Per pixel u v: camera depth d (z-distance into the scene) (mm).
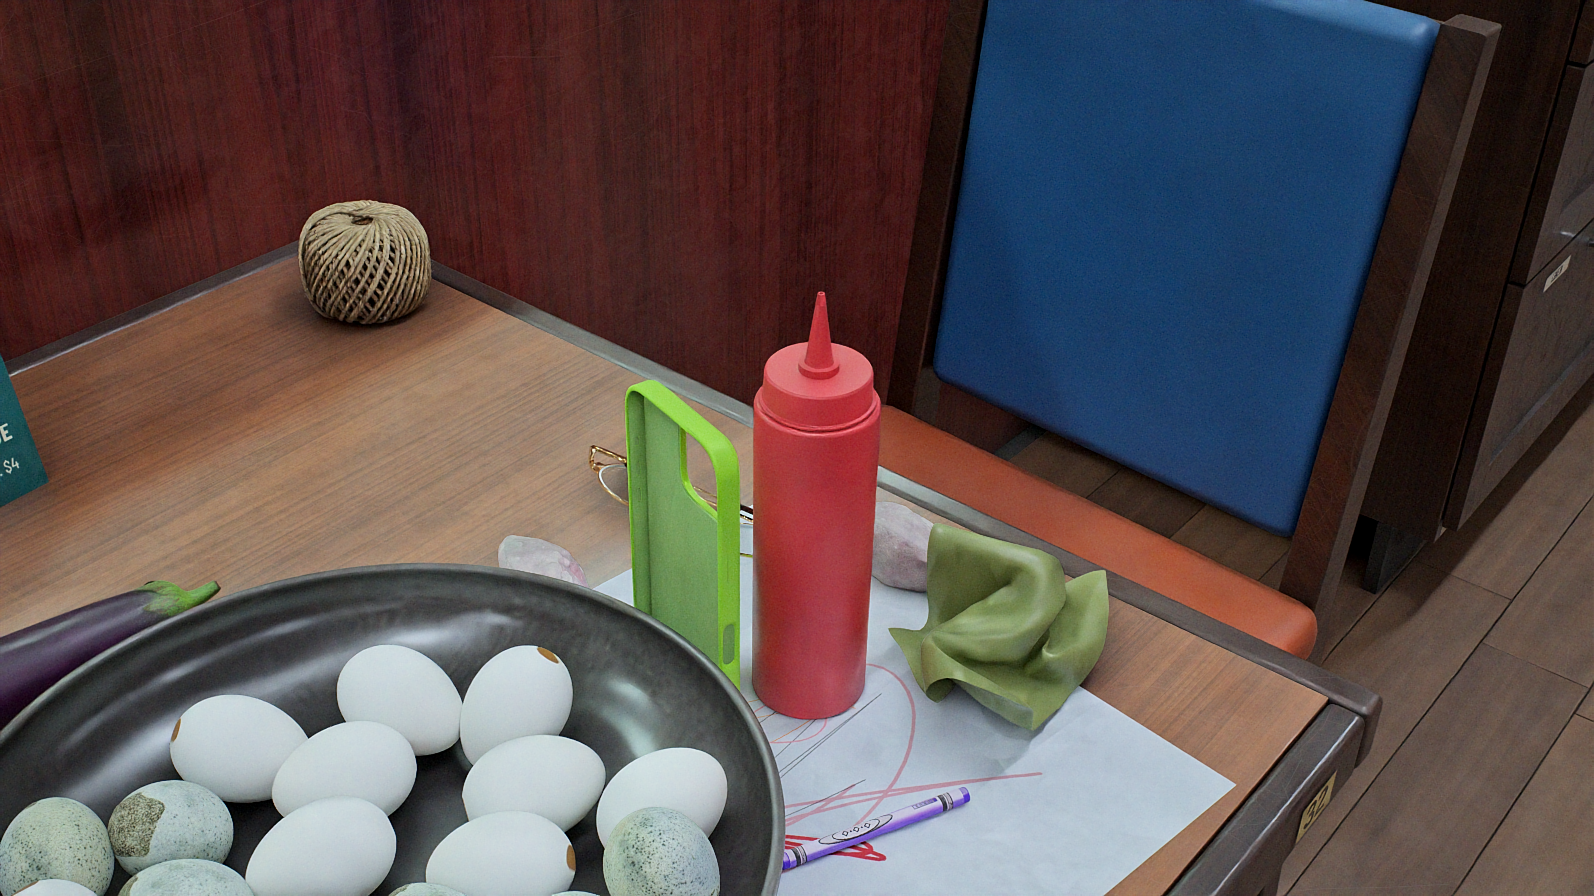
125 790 719
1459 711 1917
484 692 722
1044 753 774
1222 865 720
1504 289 1830
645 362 1052
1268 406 1297
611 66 1481
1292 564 1316
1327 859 1731
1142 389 1368
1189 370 1334
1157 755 774
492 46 1367
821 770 763
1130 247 1337
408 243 1066
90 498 926
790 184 1746
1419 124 1163
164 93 1154
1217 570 1341
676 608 796
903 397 1532
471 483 943
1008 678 800
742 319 1766
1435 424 1941
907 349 1514
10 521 907
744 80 1628
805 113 1723
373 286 1058
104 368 1037
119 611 784
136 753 731
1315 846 1745
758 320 1789
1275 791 757
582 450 971
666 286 1649
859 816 740
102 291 1172
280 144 1242
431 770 743
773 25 1633
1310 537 1300
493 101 1389
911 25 1812
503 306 1107
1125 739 783
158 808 662
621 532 908
